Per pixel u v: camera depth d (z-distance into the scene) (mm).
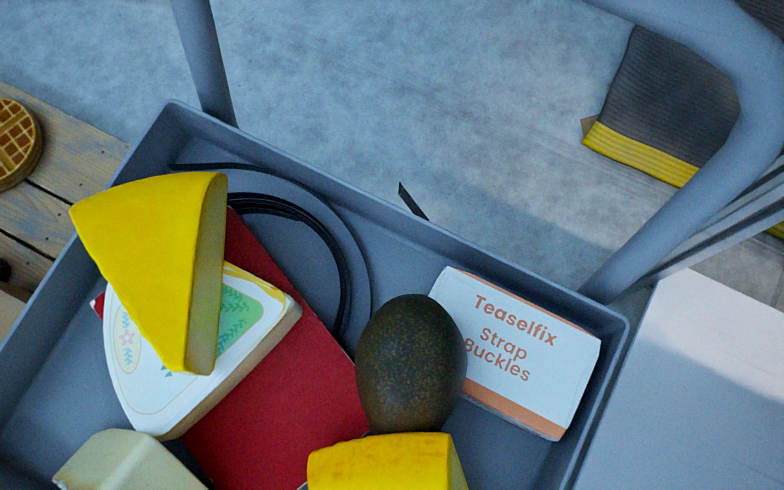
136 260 311
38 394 416
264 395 380
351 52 1328
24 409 414
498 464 406
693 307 950
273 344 378
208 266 331
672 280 961
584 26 1348
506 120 1288
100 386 418
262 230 448
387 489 305
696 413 908
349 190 404
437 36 1340
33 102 1160
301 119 1286
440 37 1339
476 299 383
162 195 328
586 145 1267
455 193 1245
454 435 411
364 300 434
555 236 1222
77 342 426
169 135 435
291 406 378
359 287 437
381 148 1270
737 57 219
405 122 1286
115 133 1276
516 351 375
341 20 1349
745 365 927
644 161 1249
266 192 456
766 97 227
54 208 1105
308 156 1265
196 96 1299
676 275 963
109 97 1297
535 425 363
